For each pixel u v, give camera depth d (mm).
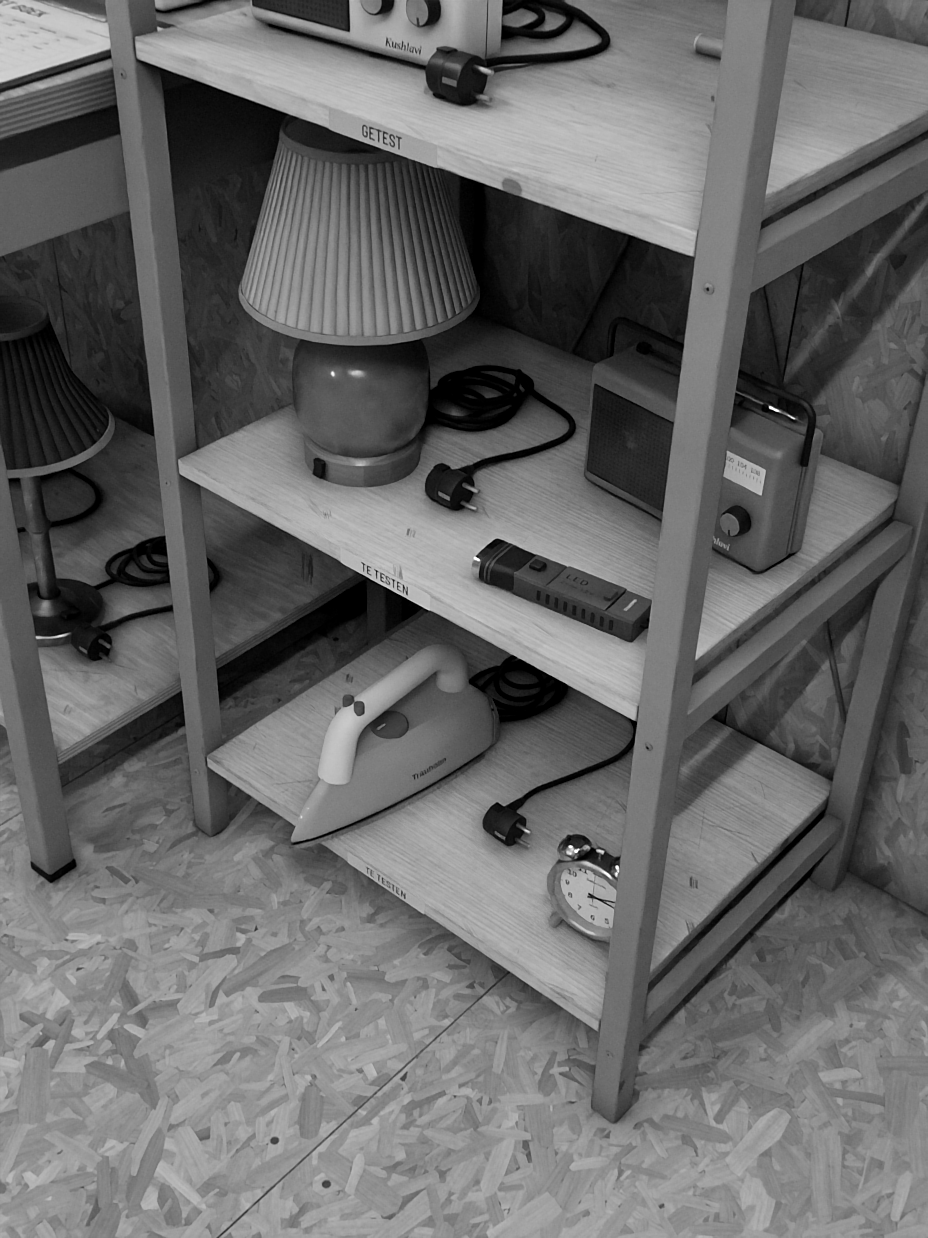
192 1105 1579
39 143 1397
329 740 1652
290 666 2136
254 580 2001
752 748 1826
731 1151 1551
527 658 1338
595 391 1470
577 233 1689
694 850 1693
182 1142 1546
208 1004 1679
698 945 1611
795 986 1716
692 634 1218
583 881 1551
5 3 1493
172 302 1470
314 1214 1488
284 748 1808
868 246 1469
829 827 1751
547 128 1175
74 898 1795
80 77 1357
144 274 1453
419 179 1351
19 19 1457
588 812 1735
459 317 1413
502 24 1370
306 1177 1518
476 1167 1530
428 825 1714
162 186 1405
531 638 1340
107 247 2275
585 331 1743
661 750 1275
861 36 1359
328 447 1506
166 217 1423
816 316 1539
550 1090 1602
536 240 1732
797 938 1770
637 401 1436
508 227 1750
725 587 1406
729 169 990
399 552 1439
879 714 1674
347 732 1645
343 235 1344
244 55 1288
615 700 1288
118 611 1942
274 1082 1602
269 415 1632
